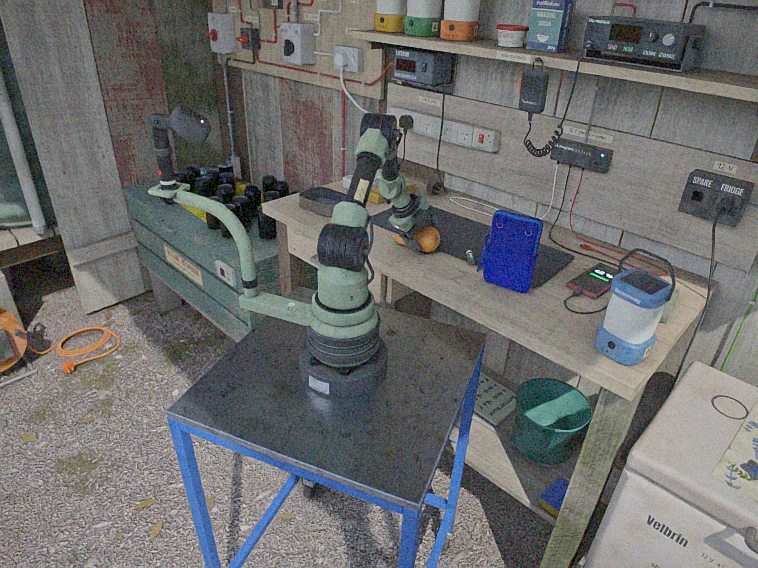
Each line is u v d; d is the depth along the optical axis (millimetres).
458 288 1183
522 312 1106
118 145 2341
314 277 2037
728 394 1136
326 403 971
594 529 1643
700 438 1021
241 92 2439
